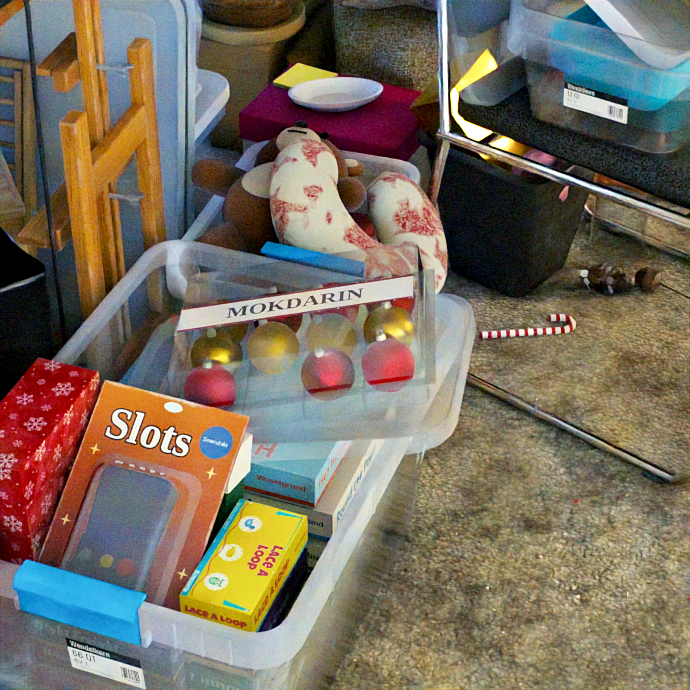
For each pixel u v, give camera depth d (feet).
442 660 6.211
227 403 5.751
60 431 5.335
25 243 6.293
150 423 5.474
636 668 6.185
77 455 5.489
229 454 5.375
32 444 5.217
